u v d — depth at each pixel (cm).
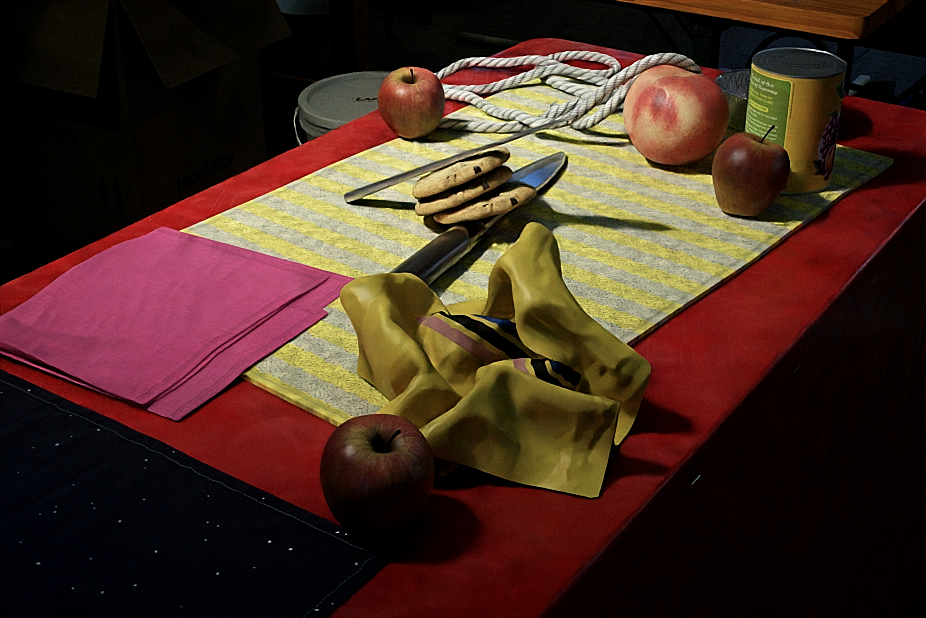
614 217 103.4
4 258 264.3
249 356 84.4
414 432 67.8
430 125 116.6
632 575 72.2
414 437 67.5
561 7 427.8
